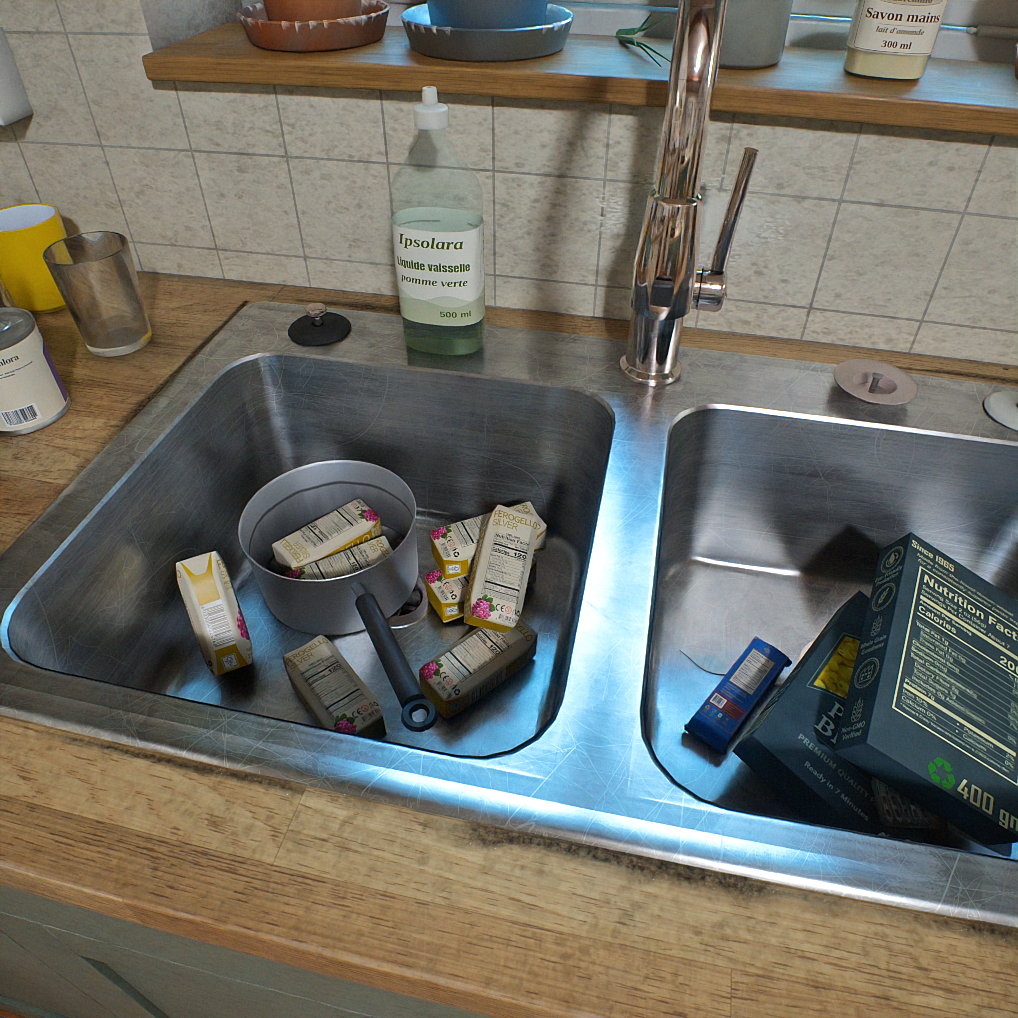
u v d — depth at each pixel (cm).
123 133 75.1
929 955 33.8
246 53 67.2
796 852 37.1
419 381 70.9
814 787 53.1
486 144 68.7
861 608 63.8
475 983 33.0
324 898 35.7
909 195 63.9
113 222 82.4
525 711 63.9
